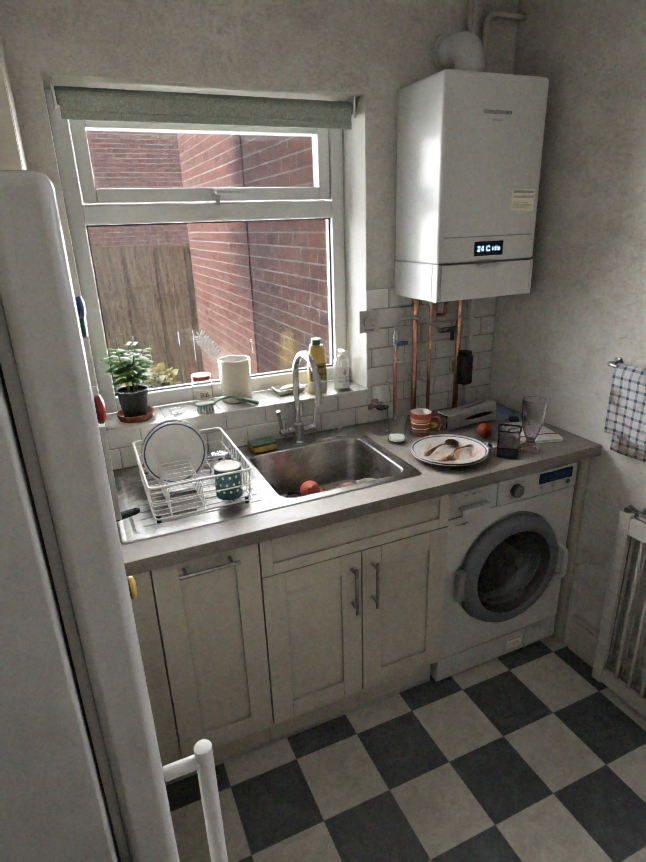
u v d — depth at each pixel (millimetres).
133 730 580
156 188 1876
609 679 2051
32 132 1546
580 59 1818
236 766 1855
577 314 2002
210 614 1598
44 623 504
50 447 459
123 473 1897
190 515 1613
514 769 1813
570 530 2186
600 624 2045
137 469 1925
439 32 1922
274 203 2041
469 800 1721
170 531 1521
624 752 1857
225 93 1813
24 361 433
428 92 1763
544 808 1690
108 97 1623
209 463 1911
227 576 1582
